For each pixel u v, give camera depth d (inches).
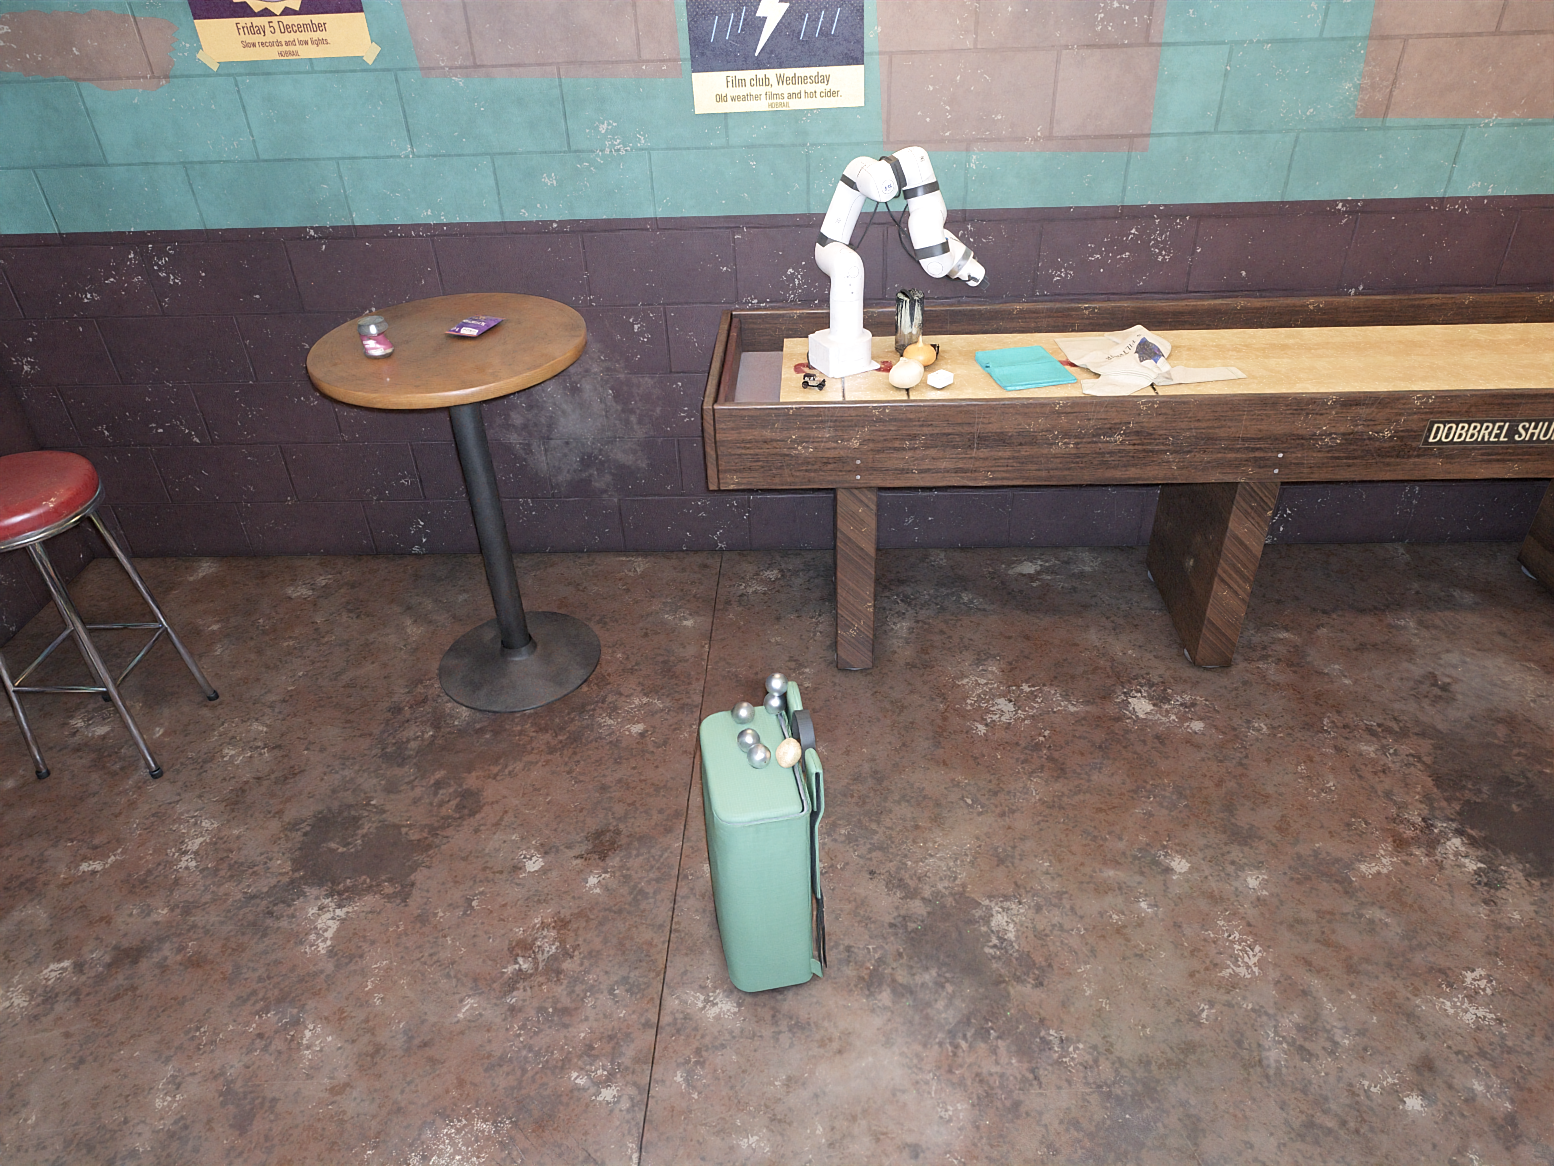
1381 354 100.19
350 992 80.94
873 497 98.87
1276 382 95.77
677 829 93.56
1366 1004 77.21
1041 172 104.58
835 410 91.31
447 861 91.40
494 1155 70.24
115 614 124.40
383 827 94.94
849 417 91.65
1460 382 94.45
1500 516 125.27
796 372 101.30
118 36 100.09
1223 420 90.73
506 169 105.99
